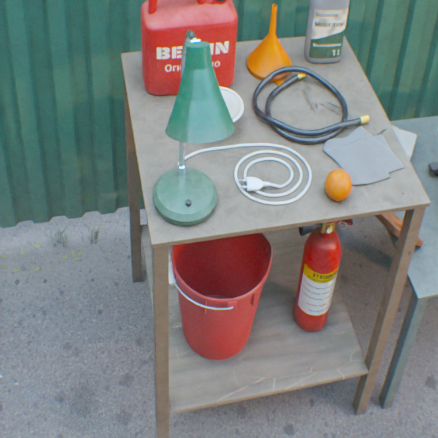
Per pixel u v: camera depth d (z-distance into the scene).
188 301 1.883
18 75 2.132
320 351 2.055
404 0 2.317
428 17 2.380
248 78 1.908
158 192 1.573
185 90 1.261
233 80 1.879
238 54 1.978
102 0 2.054
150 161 1.674
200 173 1.619
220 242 2.060
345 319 2.135
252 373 1.995
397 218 1.985
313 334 2.093
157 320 1.666
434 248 1.973
